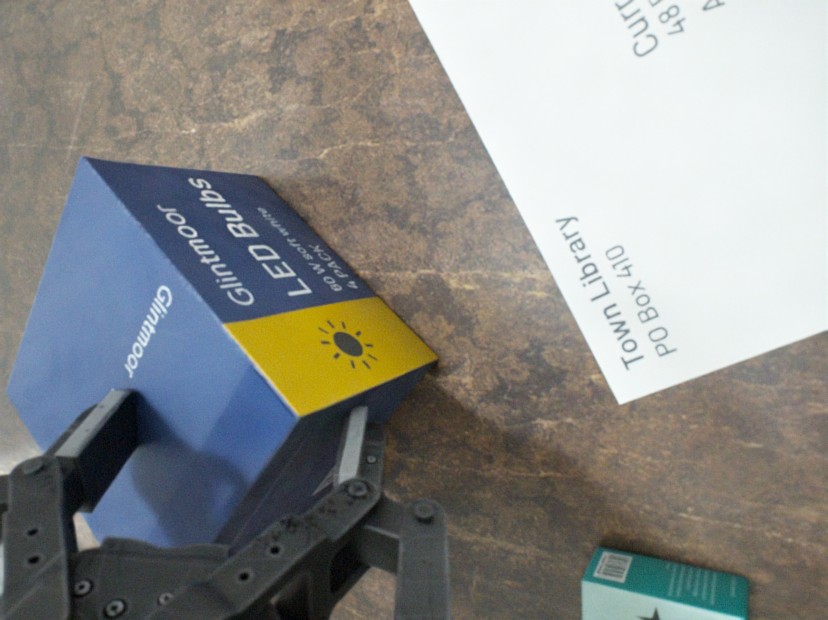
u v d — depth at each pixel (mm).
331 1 233
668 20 166
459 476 230
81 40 326
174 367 181
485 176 208
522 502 217
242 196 239
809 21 150
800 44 151
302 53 244
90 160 194
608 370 192
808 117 153
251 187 251
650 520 193
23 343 232
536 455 212
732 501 179
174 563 130
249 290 188
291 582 138
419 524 144
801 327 162
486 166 207
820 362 162
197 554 133
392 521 151
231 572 122
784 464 170
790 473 169
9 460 445
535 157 192
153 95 298
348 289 228
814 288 159
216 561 131
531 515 216
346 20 230
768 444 172
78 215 199
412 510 148
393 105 224
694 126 167
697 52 164
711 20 161
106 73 317
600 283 188
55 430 227
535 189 194
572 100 183
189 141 288
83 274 202
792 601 173
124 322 192
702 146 167
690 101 167
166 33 287
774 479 172
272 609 123
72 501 161
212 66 273
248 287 189
